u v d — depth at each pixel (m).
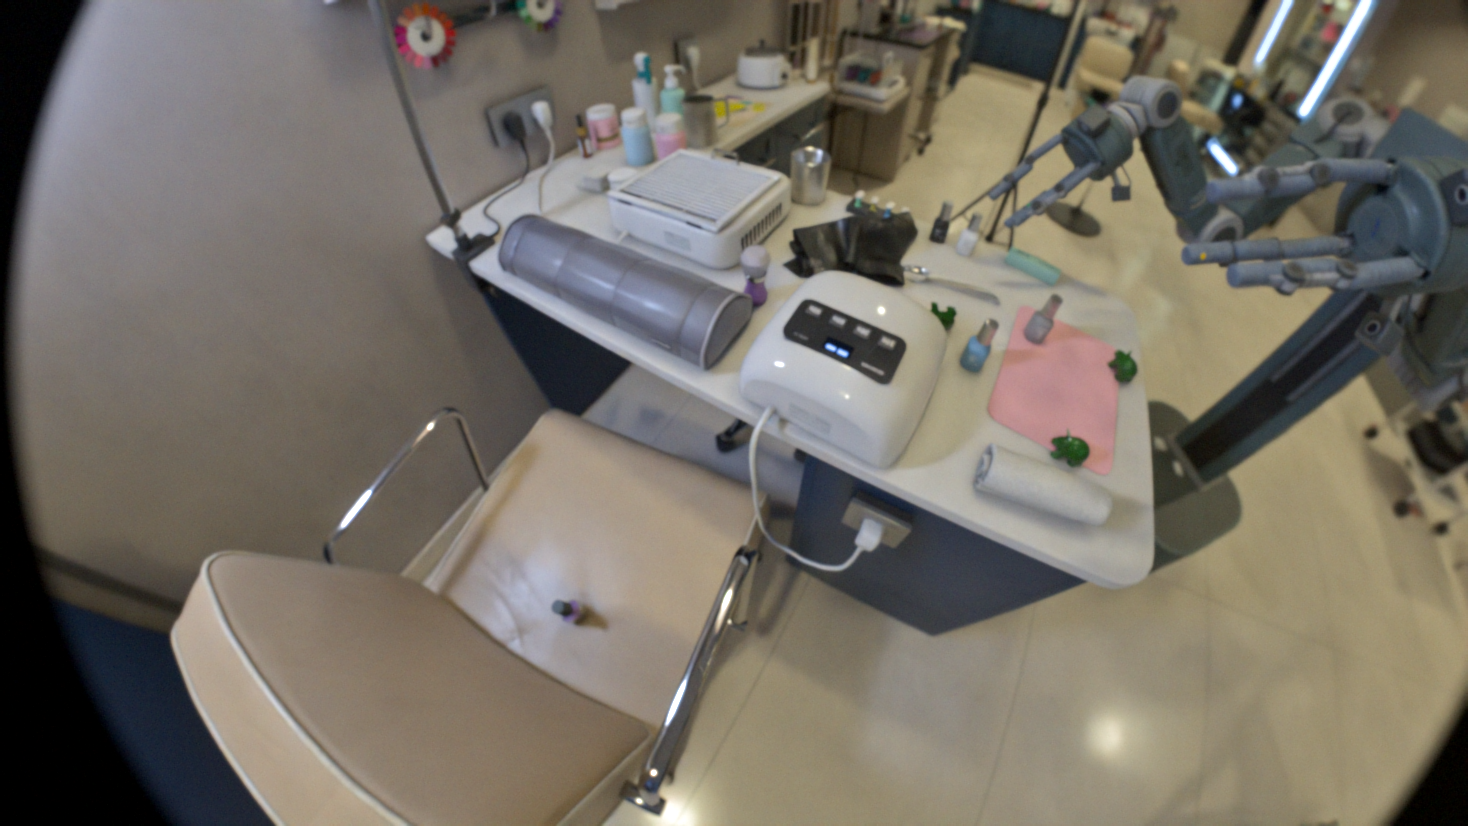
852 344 0.426
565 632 0.546
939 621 0.779
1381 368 1.607
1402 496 1.067
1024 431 0.471
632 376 1.442
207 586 0.219
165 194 0.313
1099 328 0.601
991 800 0.682
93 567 0.269
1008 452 0.410
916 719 0.810
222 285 0.416
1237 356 1.625
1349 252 0.202
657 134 0.806
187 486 0.409
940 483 0.430
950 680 0.866
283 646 0.228
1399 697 0.599
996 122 3.437
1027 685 0.845
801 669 0.888
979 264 0.690
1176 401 1.437
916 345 0.445
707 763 0.744
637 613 0.574
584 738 0.349
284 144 0.437
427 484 0.895
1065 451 0.431
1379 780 0.475
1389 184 0.158
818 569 0.904
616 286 0.526
